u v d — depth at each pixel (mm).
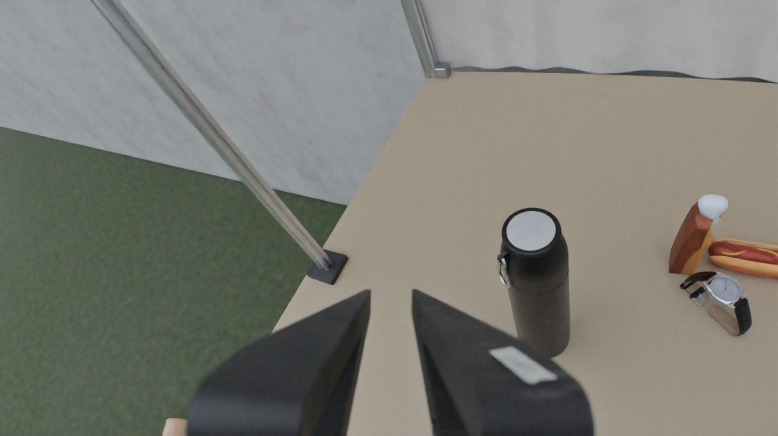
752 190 592
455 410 106
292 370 77
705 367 483
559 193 708
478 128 869
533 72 994
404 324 658
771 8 612
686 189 631
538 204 709
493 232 705
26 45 2420
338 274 755
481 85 951
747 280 522
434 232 746
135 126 2665
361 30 1136
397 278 714
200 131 512
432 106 963
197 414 66
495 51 934
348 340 104
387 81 1256
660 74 844
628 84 805
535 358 82
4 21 2272
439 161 848
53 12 1882
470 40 945
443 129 902
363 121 1478
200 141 2342
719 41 686
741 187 601
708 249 547
